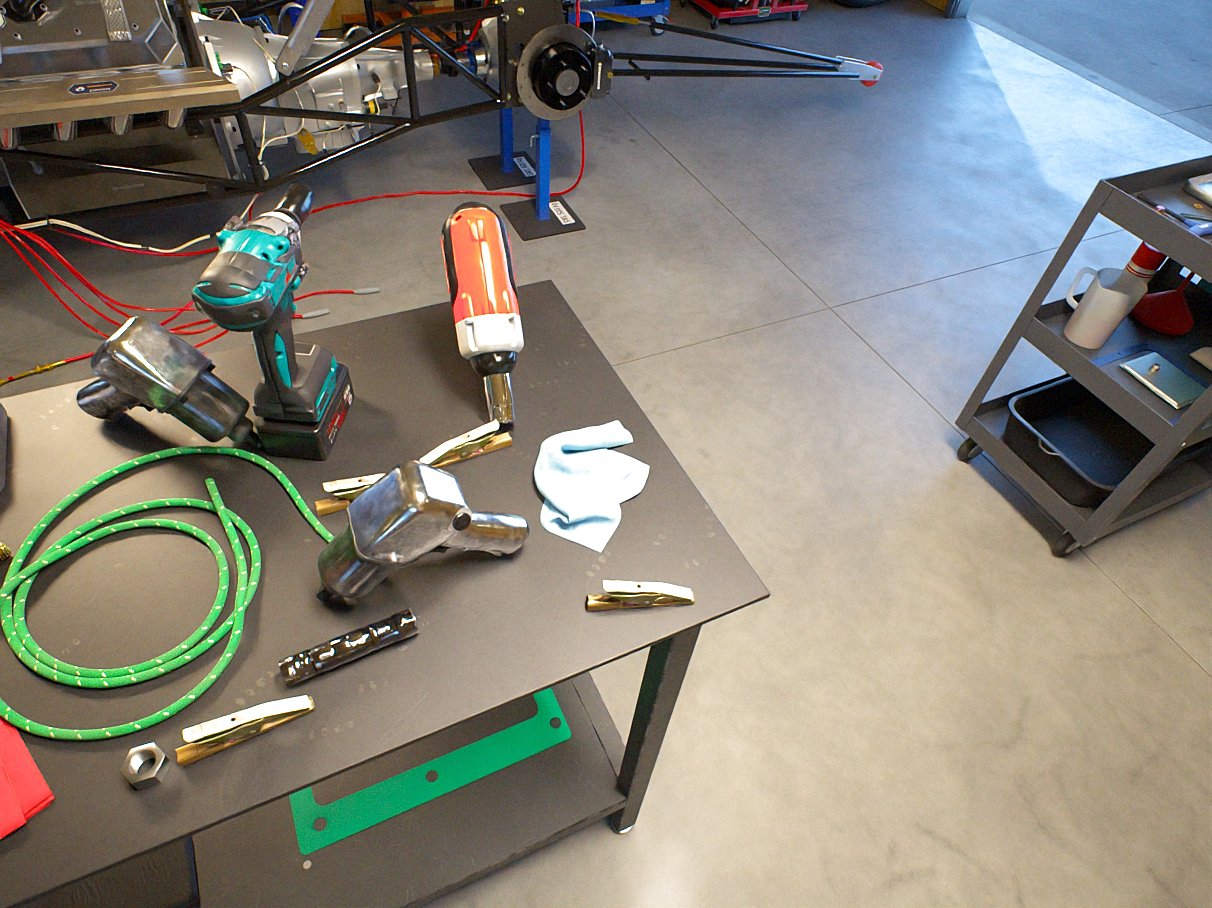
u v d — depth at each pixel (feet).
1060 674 5.828
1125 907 4.770
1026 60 14.537
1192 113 13.398
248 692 2.271
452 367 3.284
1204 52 15.592
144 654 2.325
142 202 7.055
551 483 2.836
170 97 5.836
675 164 10.772
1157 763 5.412
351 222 9.206
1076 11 16.776
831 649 5.826
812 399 7.700
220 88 5.954
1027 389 7.160
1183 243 4.870
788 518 6.650
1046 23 16.081
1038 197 10.911
